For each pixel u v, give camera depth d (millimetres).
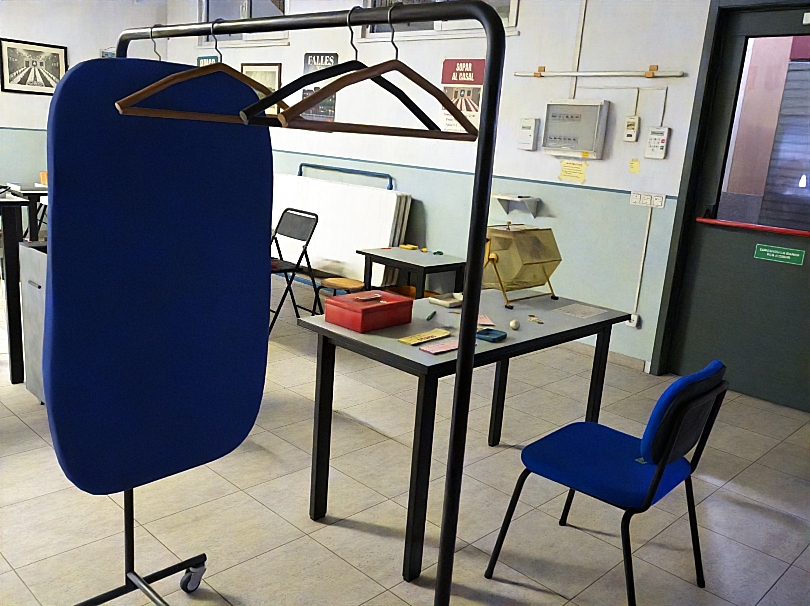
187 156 1619
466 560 2417
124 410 1645
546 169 4953
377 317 2339
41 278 3105
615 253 4668
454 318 2582
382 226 5689
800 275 4026
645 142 4443
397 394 3895
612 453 2264
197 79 1598
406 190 5892
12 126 7280
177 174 1611
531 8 4888
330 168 6419
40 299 3143
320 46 6415
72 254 1486
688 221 4375
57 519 2478
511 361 4634
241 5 7119
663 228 4427
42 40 7307
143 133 1536
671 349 4585
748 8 4011
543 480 3032
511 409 3805
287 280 5144
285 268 4745
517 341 2348
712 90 4214
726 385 2097
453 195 5553
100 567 2236
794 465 3382
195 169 1640
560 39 4764
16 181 7413
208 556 2332
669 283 4430
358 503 2730
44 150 7539
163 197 1600
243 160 1724
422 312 2634
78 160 1454
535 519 2714
